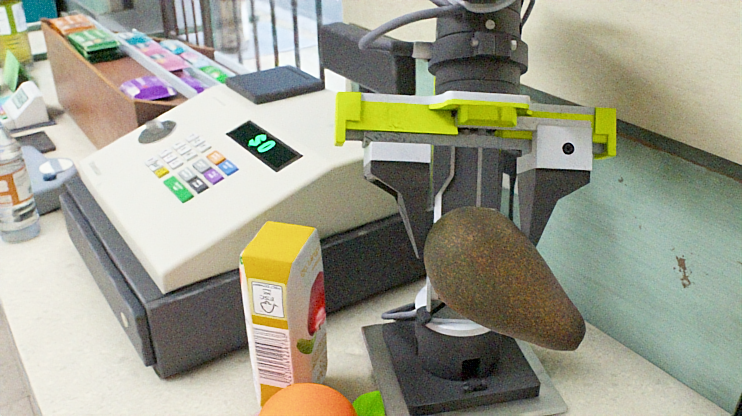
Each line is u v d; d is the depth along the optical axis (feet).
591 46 2.496
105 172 3.153
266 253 2.138
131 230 2.731
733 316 2.309
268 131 3.036
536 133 1.511
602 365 2.654
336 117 1.496
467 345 2.408
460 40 1.470
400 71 2.682
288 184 2.679
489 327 1.438
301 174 2.708
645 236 2.528
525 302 1.373
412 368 2.546
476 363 2.562
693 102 2.221
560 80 2.663
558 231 2.896
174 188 2.853
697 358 2.479
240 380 2.621
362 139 1.506
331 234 2.832
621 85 2.436
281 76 3.517
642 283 2.599
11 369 7.225
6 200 3.403
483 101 1.459
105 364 2.707
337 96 1.491
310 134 2.969
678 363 2.557
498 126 1.487
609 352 2.718
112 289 2.717
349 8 3.741
